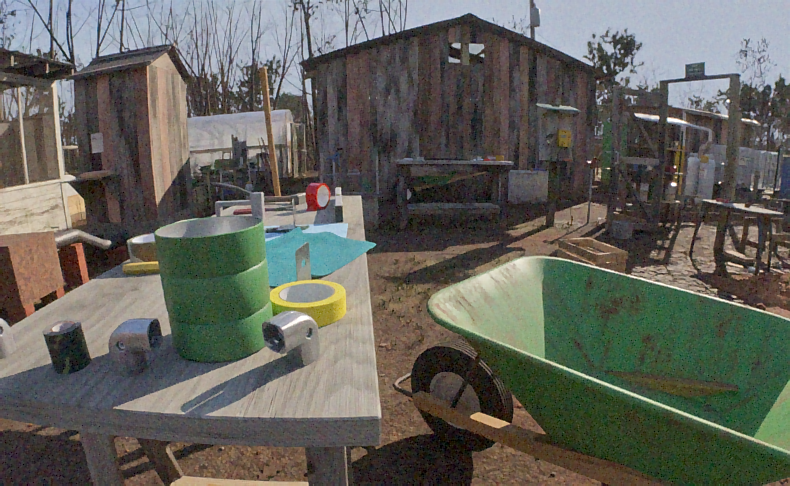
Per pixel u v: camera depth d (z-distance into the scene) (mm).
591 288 1134
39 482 975
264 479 1132
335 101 7028
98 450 566
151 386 366
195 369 404
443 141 7318
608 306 1086
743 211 2899
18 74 3654
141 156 3514
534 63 6946
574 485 1051
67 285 2879
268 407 344
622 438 612
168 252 386
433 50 6834
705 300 894
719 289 2565
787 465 369
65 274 2852
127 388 359
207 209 6485
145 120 3421
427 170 4671
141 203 3641
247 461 1212
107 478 570
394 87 7003
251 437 333
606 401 594
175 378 384
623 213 5415
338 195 1477
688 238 4286
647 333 989
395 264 3444
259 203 1244
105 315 537
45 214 4232
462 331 770
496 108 7176
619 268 2748
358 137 7234
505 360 744
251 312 430
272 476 1153
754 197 7302
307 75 6929
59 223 4522
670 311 956
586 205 7007
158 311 558
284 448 1287
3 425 1208
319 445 338
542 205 6920
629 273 3021
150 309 564
